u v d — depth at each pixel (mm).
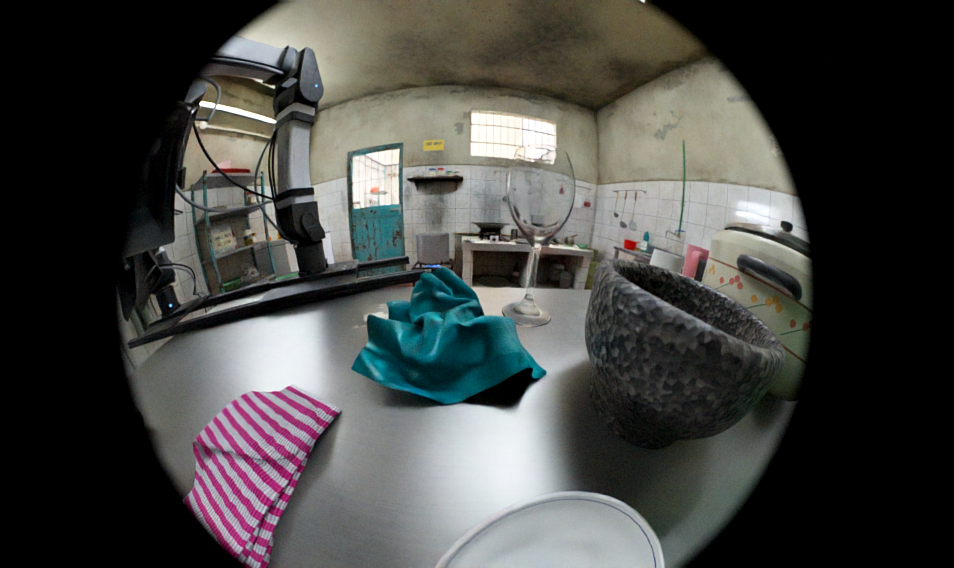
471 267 2165
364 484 69
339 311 254
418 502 65
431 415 122
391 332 152
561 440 99
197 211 534
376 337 164
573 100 1609
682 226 999
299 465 62
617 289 81
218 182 615
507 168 2203
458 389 141
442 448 99
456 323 139
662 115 738
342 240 2552
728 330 61
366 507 56
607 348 87
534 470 82
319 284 284
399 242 2675
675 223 1076
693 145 582
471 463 90
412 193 2332
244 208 164
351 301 286
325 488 59
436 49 938
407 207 2409
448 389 141
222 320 179
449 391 140
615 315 82
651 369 58
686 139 623
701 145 501
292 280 284
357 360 123
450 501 67
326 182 2155
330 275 317
